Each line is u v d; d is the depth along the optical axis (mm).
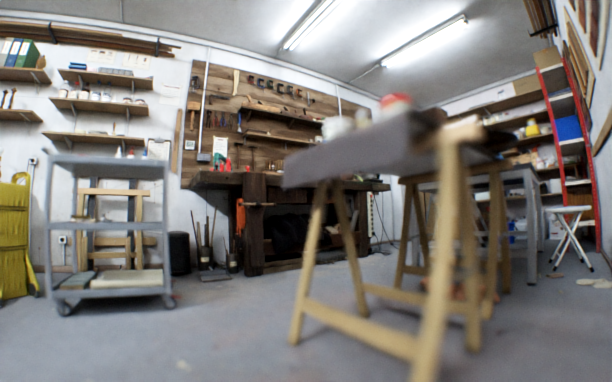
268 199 2109
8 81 1351
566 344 494
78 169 1063
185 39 2314
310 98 3209
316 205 965
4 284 831
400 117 513
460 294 1054
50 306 894
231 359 712
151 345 742
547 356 478
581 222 1468
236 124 2597
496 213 923
